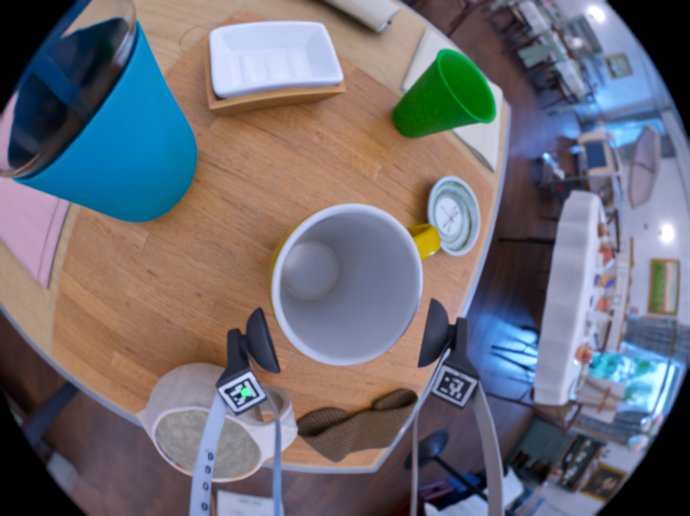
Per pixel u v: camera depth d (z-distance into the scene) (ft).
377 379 0.849
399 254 0.493
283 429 0.444
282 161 0.693
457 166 0.970
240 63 0.544
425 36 0.917
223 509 2.286
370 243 0.571
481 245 1.062
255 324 0.383
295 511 3.278
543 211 6.189
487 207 1.061
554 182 5.049
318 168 0.736
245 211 0.660
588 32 4.325
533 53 4.637
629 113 6.333
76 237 0.436
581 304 2.223
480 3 2.759
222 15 0.557
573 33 5.421
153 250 0.558
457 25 3.741
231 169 0.637
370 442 0.817
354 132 0.777
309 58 0.618
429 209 0.810
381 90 0.814
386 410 0.802
